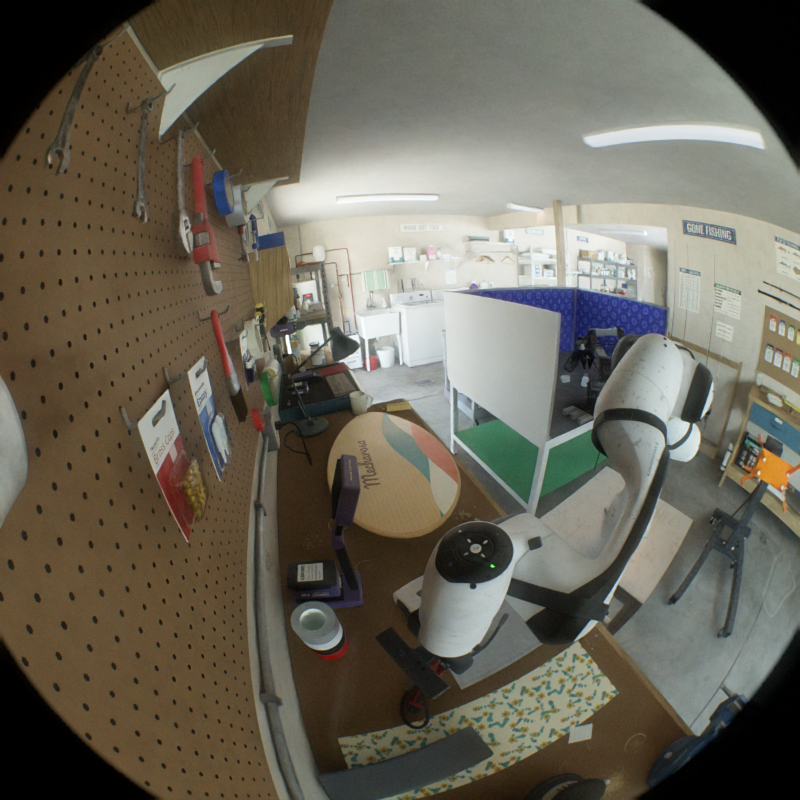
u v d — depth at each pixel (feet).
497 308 5.381
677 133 1.648
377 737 1.032
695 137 1.411
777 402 2.962
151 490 0.772
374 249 15.554
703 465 6.015
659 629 2.753
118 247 0.643
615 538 0.781
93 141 0.282
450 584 0.757
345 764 0.812
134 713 0.169
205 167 1.546
